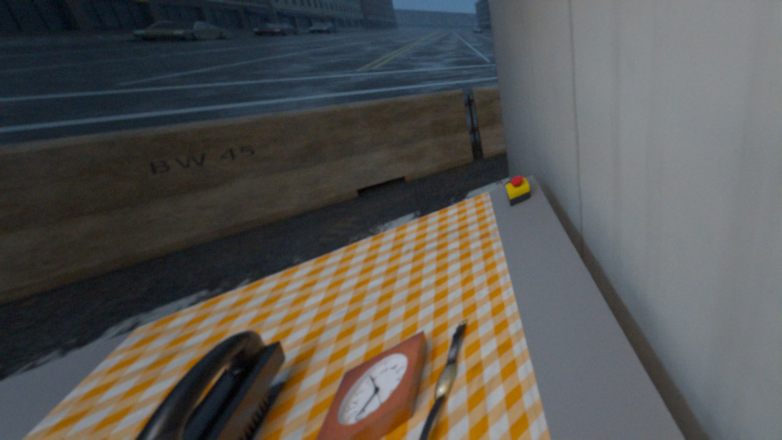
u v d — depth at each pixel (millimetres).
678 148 363
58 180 1303
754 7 248
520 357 427
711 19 292
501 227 706
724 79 287
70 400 368
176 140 1515
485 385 393
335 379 396
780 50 235
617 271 590
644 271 481
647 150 421
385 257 606
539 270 583
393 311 492
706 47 302
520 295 527
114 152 1394
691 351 399
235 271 1366
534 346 443
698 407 408
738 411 334
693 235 364
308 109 1901
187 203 1540
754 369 307
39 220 1281
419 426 351
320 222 1717
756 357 303
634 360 428
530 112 1103
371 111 2089
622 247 551
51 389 379
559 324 477
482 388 390
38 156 1267
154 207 1476
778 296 269
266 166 1750
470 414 363
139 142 1439
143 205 1460
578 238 806
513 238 670
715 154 311
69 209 1327
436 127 2410
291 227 1669
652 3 371
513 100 1411
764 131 255
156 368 404
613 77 488
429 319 480
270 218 1698
